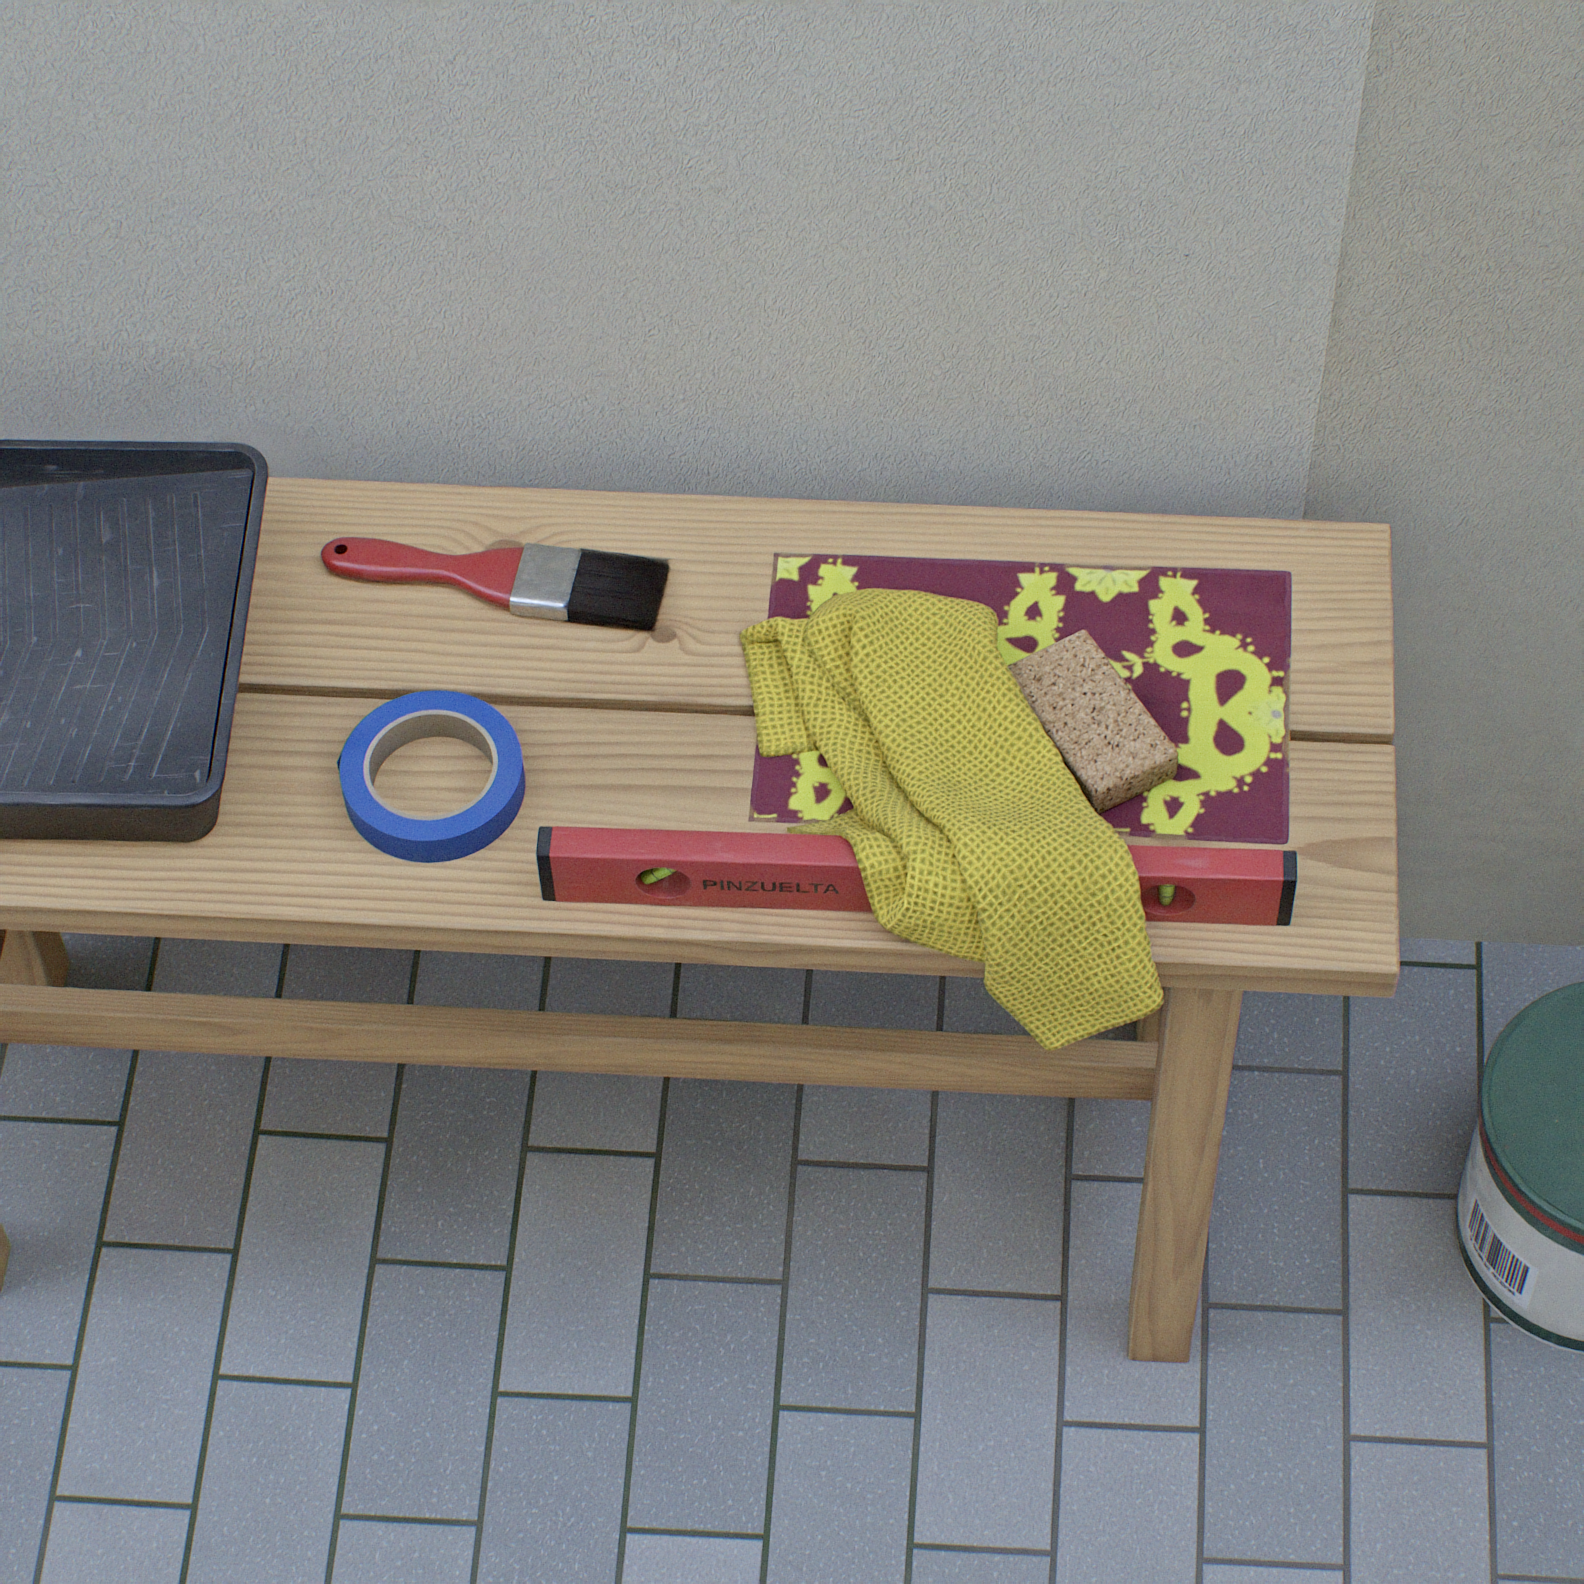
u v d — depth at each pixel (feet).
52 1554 8.913
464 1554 8.887
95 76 7.472
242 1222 9.388
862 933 7.496
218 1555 8.901
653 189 7.625
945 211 7.616
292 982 9.771
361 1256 9.328
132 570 7.861
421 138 7.551
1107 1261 9.270
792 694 7.807
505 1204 9.398
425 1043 8.988
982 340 7.935
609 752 7.753
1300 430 8.103
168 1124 9.548
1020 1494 8.936
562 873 7.464
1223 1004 7.709
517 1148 9.485
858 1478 8.969
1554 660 8.726
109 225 7.834
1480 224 7.542
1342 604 7.916
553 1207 9.390
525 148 7.553
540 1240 9.340
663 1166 9.446
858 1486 8.958
